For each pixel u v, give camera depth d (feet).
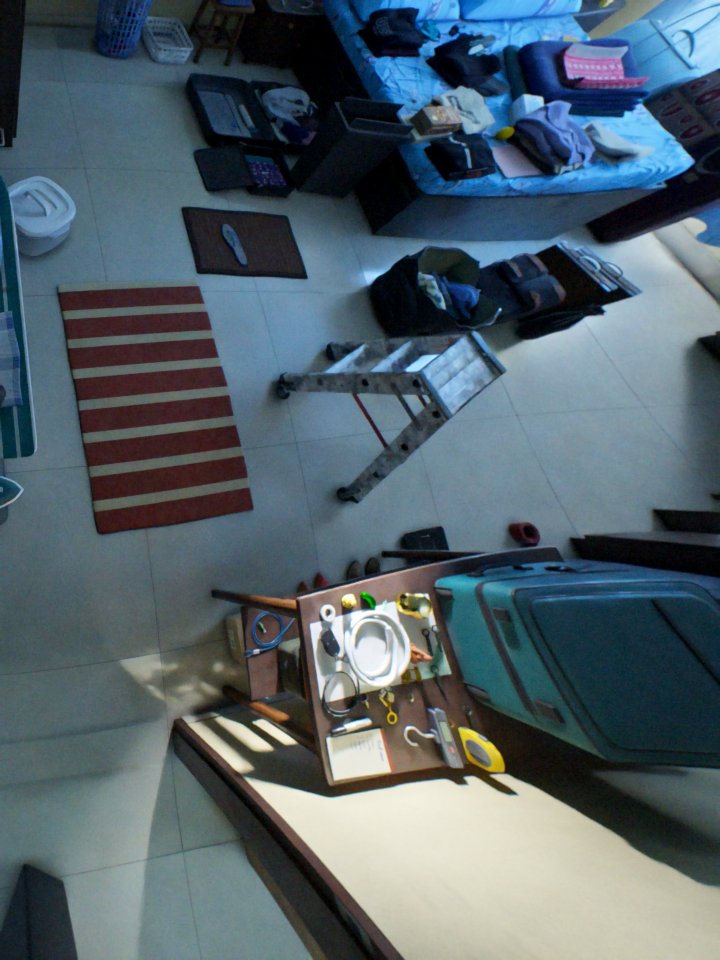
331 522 6.815
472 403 7.761
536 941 2.695
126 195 8.344
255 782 3.978
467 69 8.053
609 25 10.280
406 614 4.167
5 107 7.532
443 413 4.759
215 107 9.407
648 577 3.809
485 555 4.436
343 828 3.312
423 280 7.369
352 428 7.342
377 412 7.485
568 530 7.132
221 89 9.645
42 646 5.982
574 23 9.005
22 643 5.974
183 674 5.986
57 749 5.561
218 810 5.438
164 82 9.574
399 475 7.162
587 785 3.776
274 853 3.408
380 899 2.817
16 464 6.705
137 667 5.980
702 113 8.426
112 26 8.903
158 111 9.209
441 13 8.596
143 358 7.329
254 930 5.102
